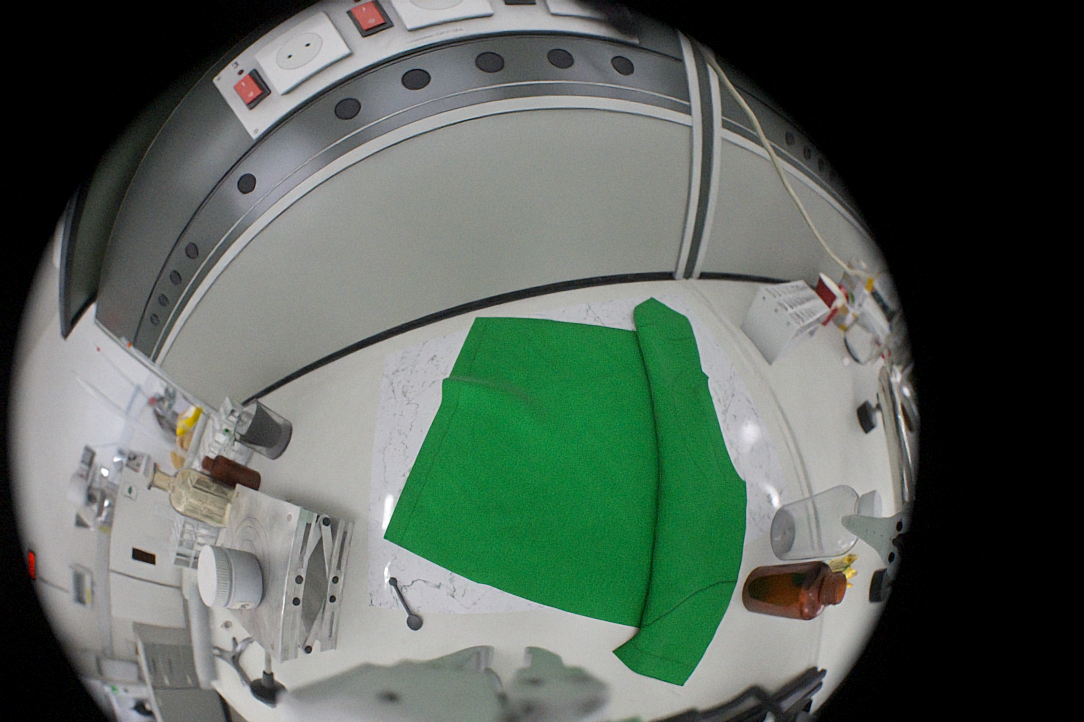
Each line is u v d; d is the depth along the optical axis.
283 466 0.361
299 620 0.175
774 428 0.153
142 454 0.970
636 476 0.202
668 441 0.190
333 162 0.151
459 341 0.349
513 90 0.092
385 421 0.325
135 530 0.261
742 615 0.099
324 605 0.214
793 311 0.113
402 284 0.327
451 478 0.260
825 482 0.086
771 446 0.148
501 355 0.312
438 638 0.192
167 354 0.306
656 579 0.148
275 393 0.479
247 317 0.314
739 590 0.114
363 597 0.230
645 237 0.240
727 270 0.239
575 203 0.217
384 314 0.371
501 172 0.190
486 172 0.191
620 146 0.132
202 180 0.091
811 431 0.118
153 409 1.453
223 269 0.220
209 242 0.173
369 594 0.229
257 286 0.271
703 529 0.153
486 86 0.090
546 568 0.195
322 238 0.239
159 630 0.692
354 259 0.278
